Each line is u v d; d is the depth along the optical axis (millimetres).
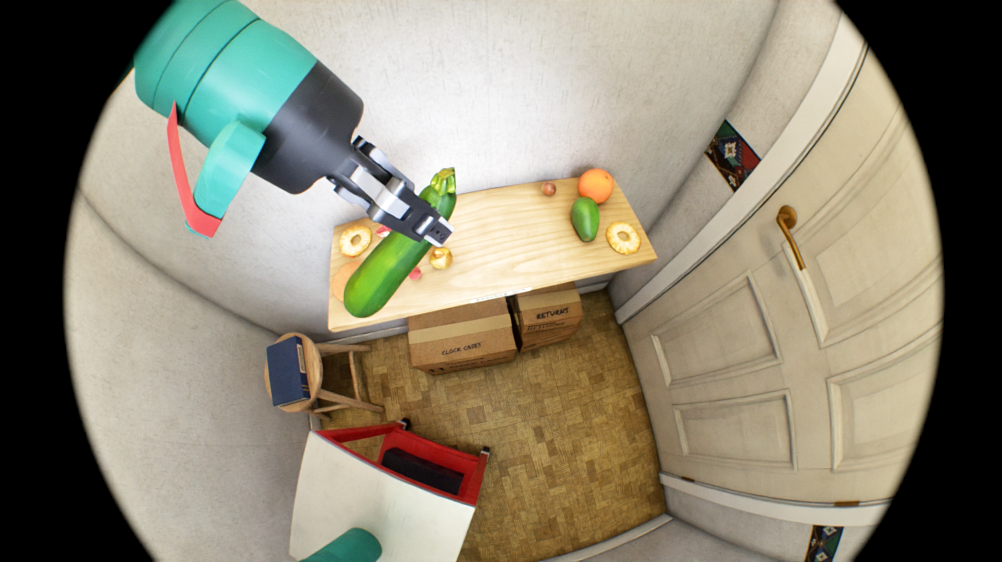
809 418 301
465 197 555
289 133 89
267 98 69
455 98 354
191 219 65
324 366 1192
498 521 940
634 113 429
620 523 913
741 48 237
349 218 527
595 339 1273
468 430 1109
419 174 482
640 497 962
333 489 418
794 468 303
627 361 1230
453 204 222
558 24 257
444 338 967
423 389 1175
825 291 283
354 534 352
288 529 535
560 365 1226
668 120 447
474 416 1134
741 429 546
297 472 770
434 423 1116
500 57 301
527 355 1244
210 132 58
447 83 325
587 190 508
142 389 195
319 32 180
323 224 514
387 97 317
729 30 208
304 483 413
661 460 1007
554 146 491
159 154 144
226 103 54
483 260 497
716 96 372
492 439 1095
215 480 346
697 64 305
